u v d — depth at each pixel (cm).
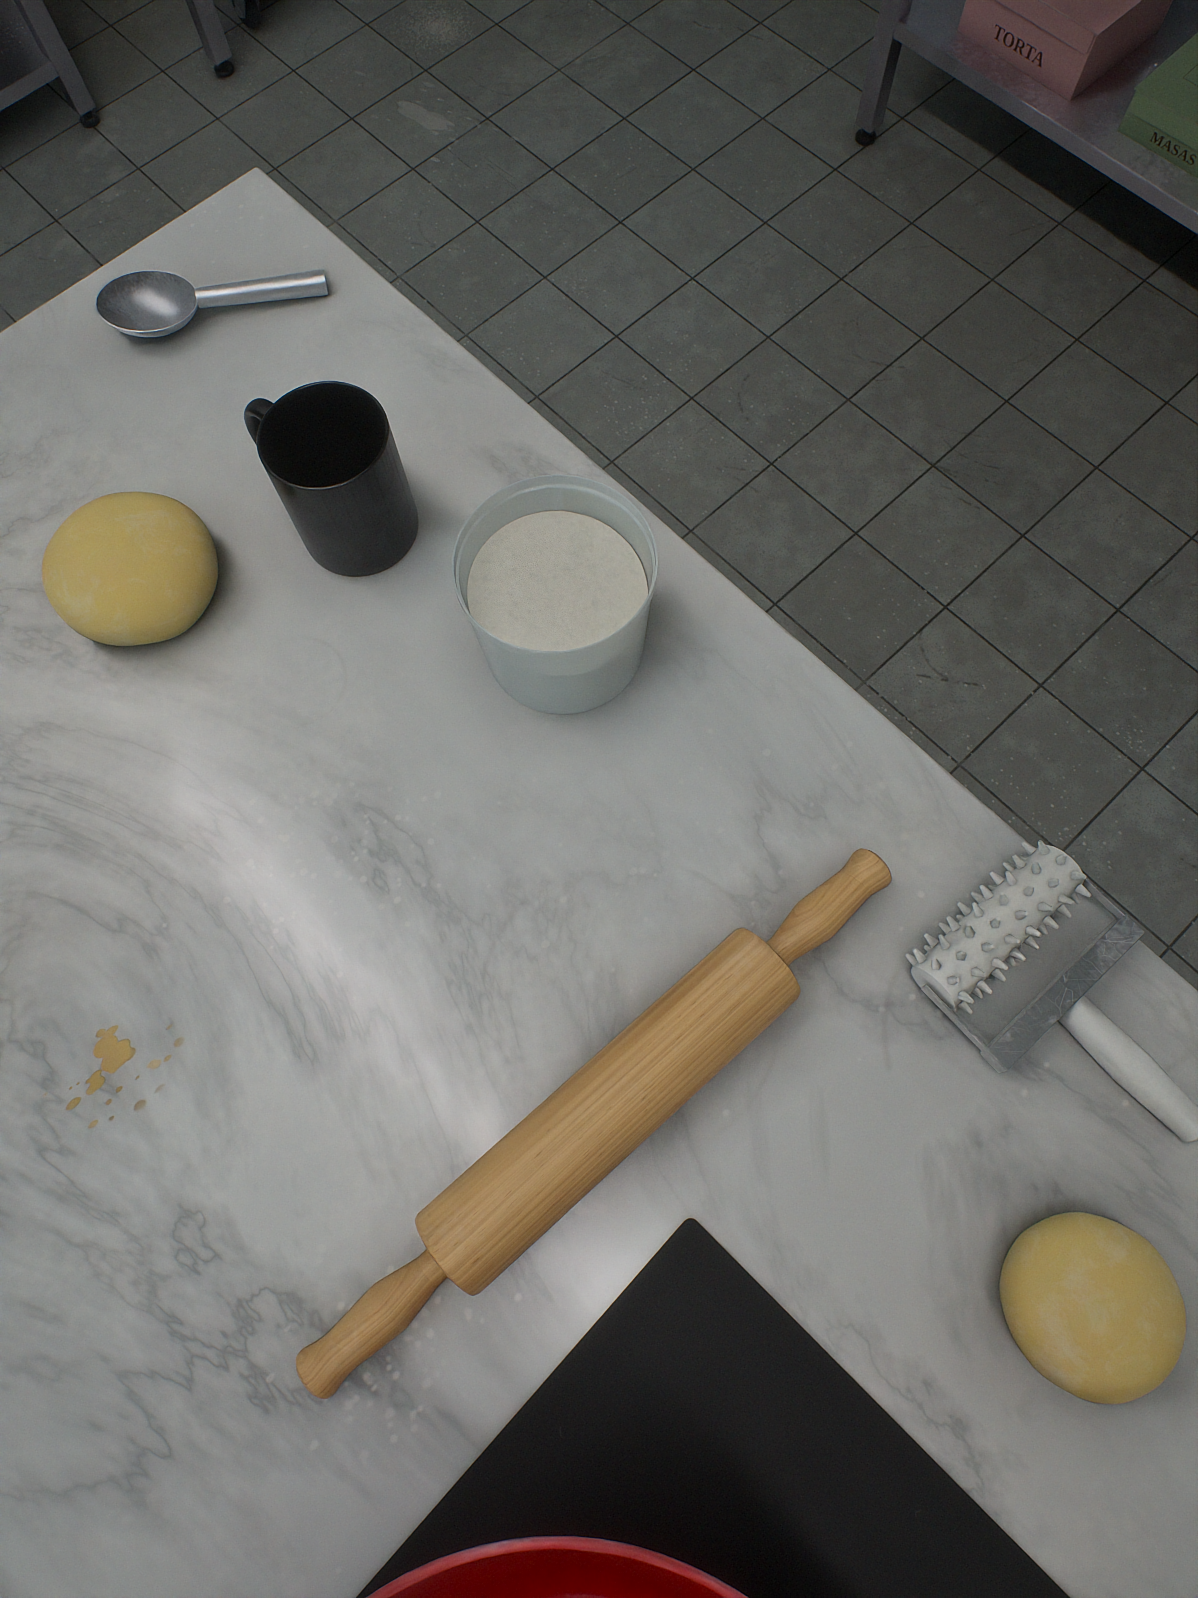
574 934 62.0
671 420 184.2
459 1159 57.9
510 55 216.7
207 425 75.4
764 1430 52.8
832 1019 59.9
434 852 64.0
